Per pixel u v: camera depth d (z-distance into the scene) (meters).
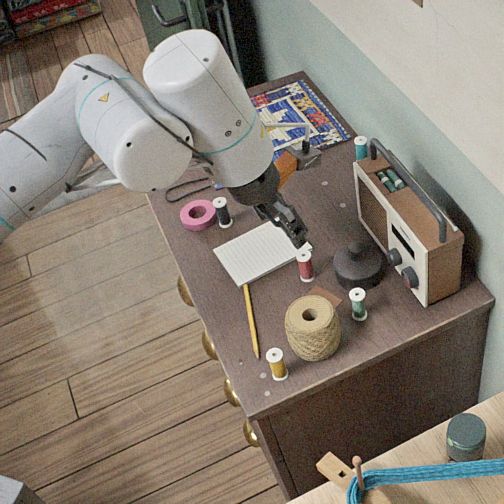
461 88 0.946
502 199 0.977
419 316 1.118
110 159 0.737
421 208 1.073
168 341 2.223
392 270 1.180
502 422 1.130
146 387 2.115
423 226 1.049
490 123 0.916
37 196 0.780
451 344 1.197
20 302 2.340
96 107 0.756
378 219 1.150
